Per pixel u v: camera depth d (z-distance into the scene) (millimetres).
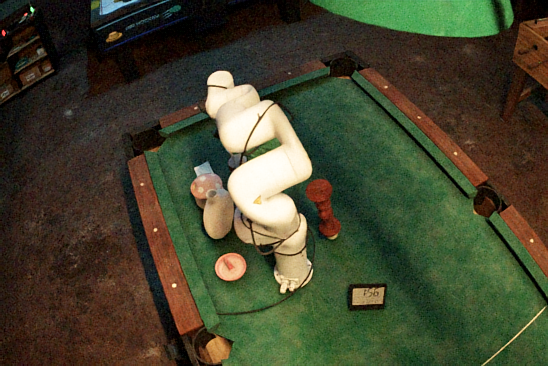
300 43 3580
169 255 1310
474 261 1210
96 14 2960
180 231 1373
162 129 1741
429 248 1270
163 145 1729
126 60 3316
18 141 3204
